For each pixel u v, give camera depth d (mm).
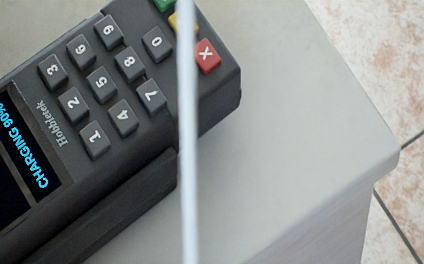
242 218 665
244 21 730
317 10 1953
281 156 684
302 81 709
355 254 763
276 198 672
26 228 614
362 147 688
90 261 653
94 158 631
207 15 732
